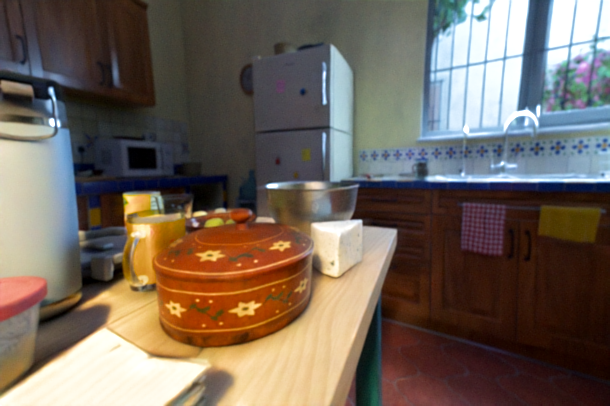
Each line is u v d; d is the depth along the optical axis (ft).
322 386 0.791
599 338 5.093
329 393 0.769
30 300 0.875
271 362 0.884
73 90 7.238
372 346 2.409
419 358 5.548
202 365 0.684
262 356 0.912
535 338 5.421
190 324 0.950
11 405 0.595
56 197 1.191
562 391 5.031
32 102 1.128
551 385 5.120
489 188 5.390
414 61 7.609
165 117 10.284
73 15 7.008
